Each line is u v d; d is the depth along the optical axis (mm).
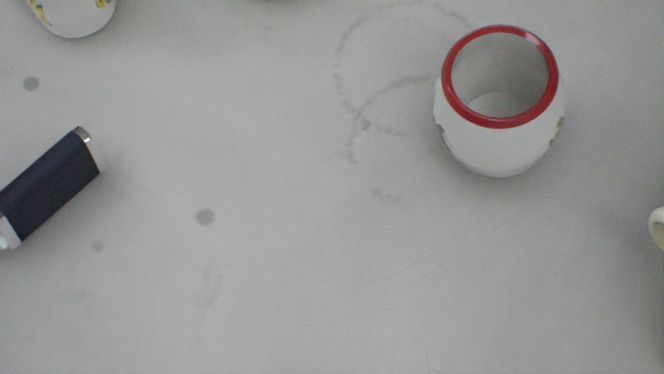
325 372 794
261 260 819
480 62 822
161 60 868
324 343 800
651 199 816
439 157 834
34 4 853
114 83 865
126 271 823
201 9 878
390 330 800
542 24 859
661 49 848
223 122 851
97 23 867
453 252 813
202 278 818
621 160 825
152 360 803
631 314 794
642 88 840
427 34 862
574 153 829
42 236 834
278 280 814
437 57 856
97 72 868
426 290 806
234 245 824
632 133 831
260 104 853
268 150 843
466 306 802
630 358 785
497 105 833
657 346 787
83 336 811
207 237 826
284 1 876
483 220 818
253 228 826
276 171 838
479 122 771
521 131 775
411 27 864
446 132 794
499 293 803
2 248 824
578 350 789
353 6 872
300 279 814
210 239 826
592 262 805
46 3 846
